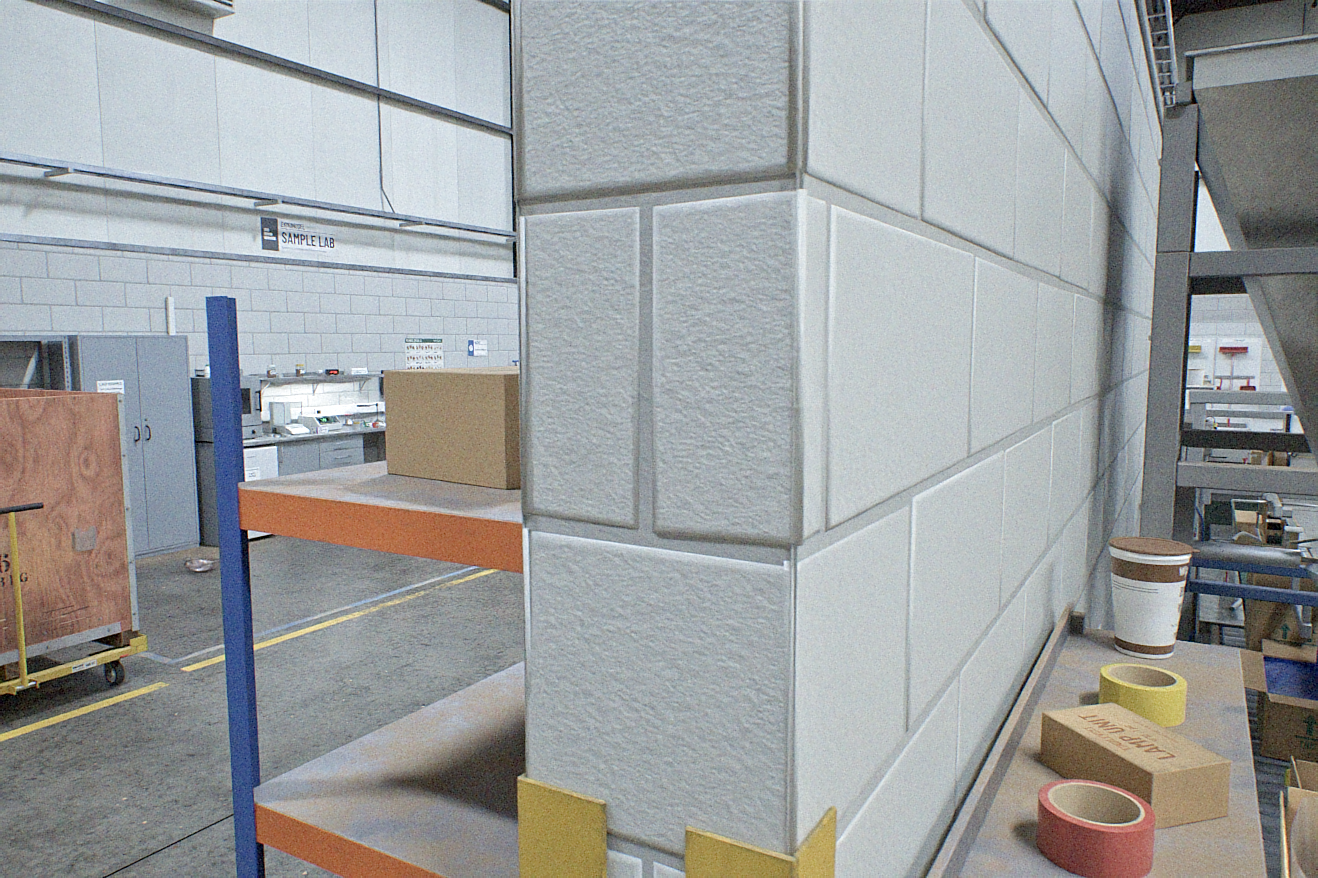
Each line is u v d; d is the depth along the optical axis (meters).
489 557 0.810
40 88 7.303
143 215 8.064
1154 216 3.733
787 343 0.520
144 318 8.123
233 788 1.031
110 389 7.452
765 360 0.527
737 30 0.517
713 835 0.572
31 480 4.436
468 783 1.060
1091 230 1.771
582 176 0.578
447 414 1.002
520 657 5.318
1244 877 0.838
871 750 0.686
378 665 5.191
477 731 1.202
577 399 0.598
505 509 0.847
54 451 4.522
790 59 0.501
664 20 0.539
